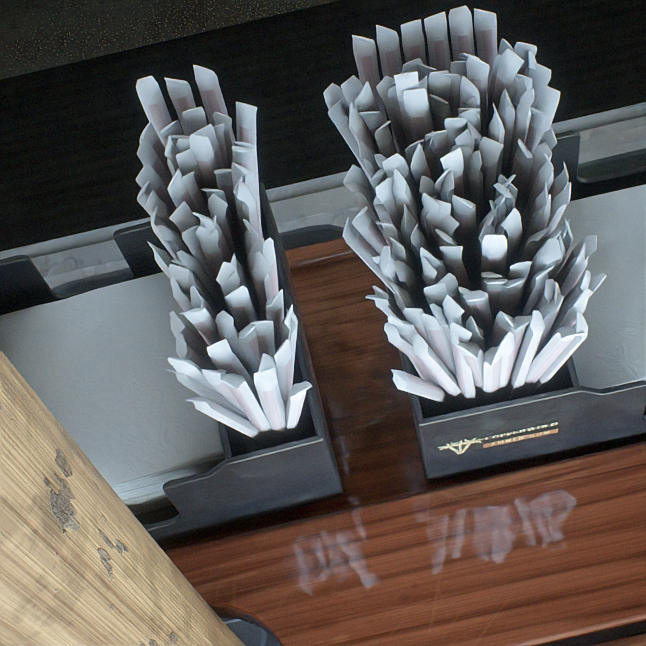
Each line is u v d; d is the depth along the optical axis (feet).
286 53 8.022
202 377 2.633
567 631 3.080
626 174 3.360
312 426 3.275
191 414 3.128
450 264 2.633
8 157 7.964
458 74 2.703
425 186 2.655
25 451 1.542
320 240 4.903
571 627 3.081
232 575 3.187
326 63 7.976
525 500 3.182
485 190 2.770
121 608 1.994
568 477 3.190
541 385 2.959
